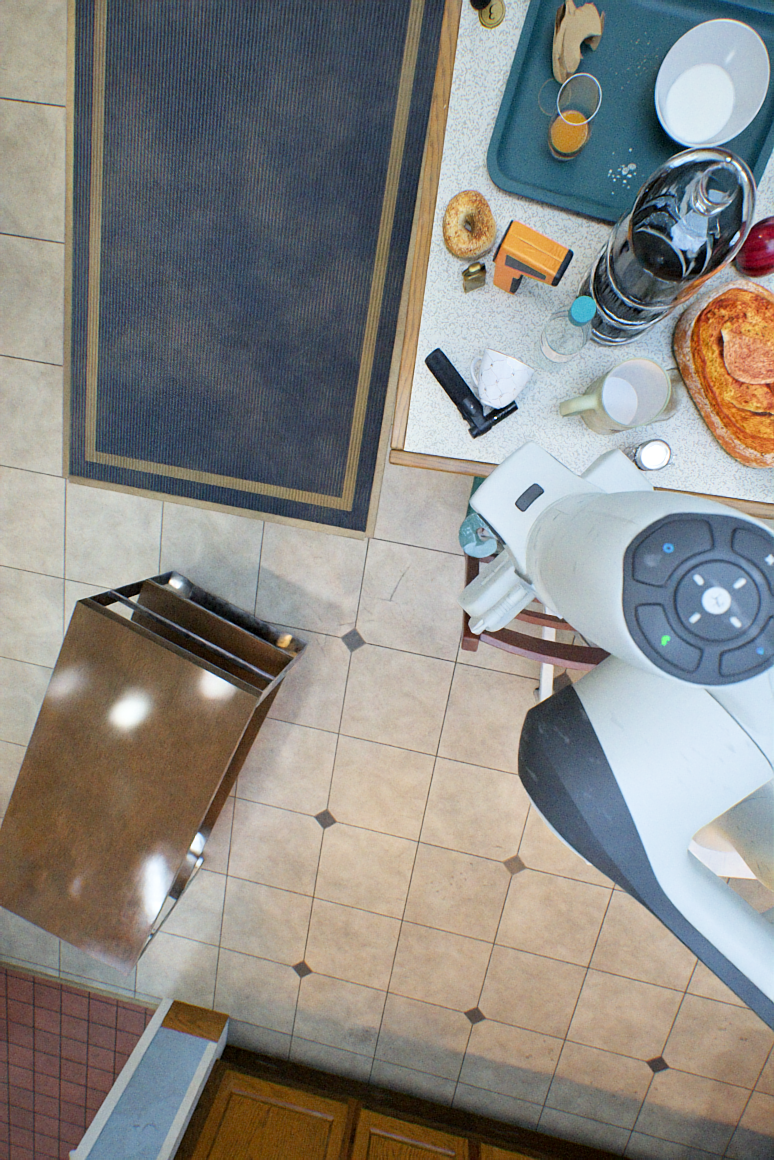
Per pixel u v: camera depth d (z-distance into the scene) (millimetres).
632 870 226
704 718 220
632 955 1834
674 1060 1908
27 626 1849
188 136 1439
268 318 1518
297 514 1636
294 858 1923
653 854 226
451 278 757
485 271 703
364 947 1972
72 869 1490
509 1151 1922
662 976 1837
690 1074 1913
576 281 738
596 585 198
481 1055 2015
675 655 178
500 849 1807
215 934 2049
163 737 1354
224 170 1447
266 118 1406
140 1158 1682
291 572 1680
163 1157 1692
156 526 1704
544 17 671
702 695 223
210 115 1421
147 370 1596
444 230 720
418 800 1805
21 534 1772
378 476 1575
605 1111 2000
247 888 1980
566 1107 2019
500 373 700
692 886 230
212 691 1306
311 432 1575
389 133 1378
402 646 1688
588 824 223
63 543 1760
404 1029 2035
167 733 1350
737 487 770
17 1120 2445
